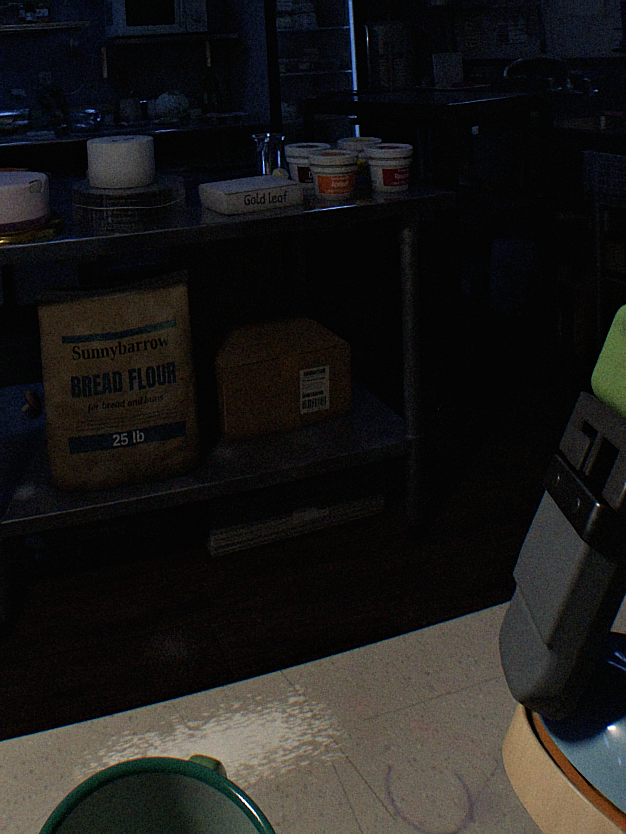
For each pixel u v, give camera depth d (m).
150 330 1.570
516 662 0.175
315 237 2.672
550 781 0.160
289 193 1.588
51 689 1.301
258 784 0.330
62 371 1.526
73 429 1.516
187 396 1.569
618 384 0.185
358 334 2.485
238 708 0.375
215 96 4.081
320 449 1.635
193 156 4.228
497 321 2.500
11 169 2.043
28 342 3.099
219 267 2.047
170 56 4.198
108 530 1.657
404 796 0.318
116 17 3.722
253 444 1.680
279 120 3.661
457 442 2.068
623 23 2.803
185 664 1.345
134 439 1.534
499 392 2.346
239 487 1.547
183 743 0.354
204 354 1.814
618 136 2.289
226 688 0.389
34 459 1.670
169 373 1.559
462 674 0.384
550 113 2.341
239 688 0.388
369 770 0.333
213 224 1.475
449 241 2.106
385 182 1.656
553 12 3.231
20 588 1.584
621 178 2.213
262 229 1.499
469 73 3.777
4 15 3.653
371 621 1.418
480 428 2.133
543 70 3.257
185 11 3.789
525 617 0.182
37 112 3.827
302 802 0.320
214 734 0.358
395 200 1.572
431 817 0.307
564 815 0.154
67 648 1.401
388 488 1.875
